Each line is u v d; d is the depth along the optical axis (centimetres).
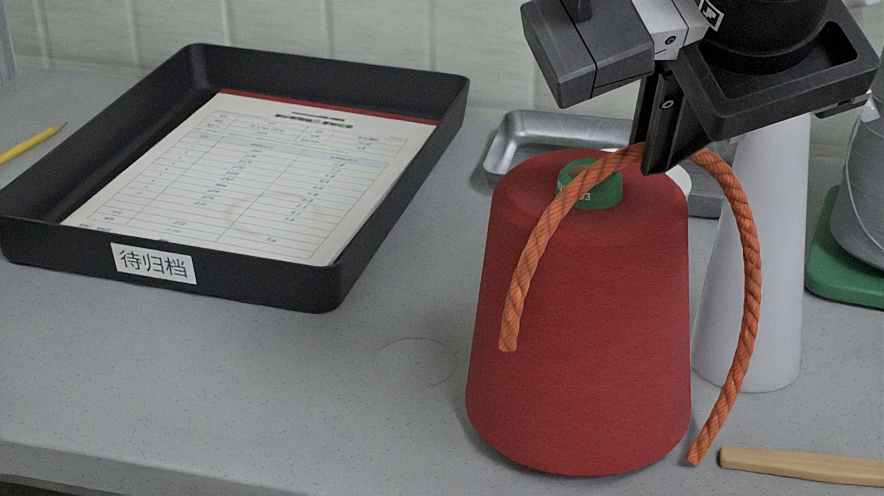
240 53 117.9
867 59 53.5
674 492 73.2
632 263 67.2
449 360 84.0
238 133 110.7
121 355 84.7
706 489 73.4
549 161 73.5
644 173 63.2
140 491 76.9
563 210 62.6
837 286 88.7
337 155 107.1
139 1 121.3
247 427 78.3
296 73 116.9
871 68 53.3
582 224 67.2
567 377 69.8
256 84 118.5
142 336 86.5
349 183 102.9
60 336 86.6
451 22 113.9
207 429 78.1
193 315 88.6
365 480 74.1
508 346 65.3
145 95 112.0
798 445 76.7
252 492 74.5
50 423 78.8
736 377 73.4
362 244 90.0
